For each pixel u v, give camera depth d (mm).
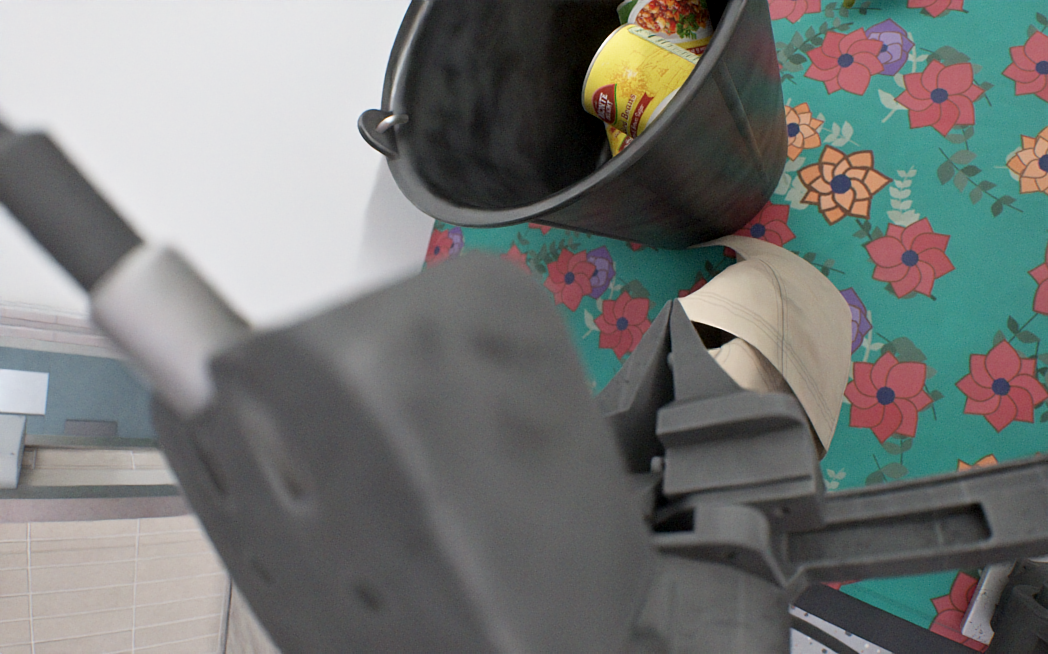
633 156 216
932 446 293
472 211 293
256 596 51
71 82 391
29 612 714
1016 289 267
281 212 582
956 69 304
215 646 1019
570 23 439
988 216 284
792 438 83
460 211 299
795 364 227
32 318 389
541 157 480
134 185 458
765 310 215
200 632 986
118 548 832
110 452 964
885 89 344
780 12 416
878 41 350
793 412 83
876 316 336
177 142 479
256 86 525
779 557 84
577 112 507
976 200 291
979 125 291
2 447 711
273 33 521
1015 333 264
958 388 287
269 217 573
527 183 445
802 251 384
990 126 285
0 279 382
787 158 402
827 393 266
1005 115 278
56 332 407
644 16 343
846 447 337
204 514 51
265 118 541
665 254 477
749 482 82
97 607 810
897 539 75
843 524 82
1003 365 267
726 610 72
